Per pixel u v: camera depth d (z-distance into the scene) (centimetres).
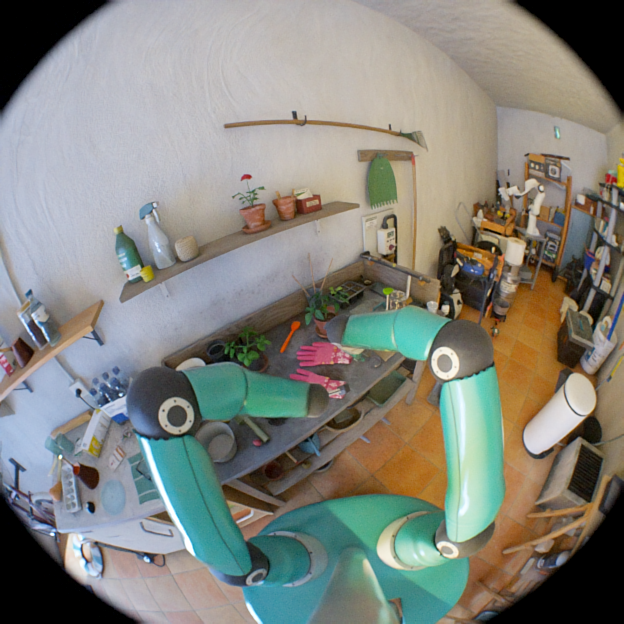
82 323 49.5
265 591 19.4
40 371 46.7
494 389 20.2
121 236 55.5
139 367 82.3
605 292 99.1
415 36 76.2
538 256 254.6
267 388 30.2
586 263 138.3
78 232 49.1
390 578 20.0
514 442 96.8
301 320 117.1
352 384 80.8
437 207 174.9
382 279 130.1
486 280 172.4
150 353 84.1
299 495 108.7
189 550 14.4
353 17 55.1
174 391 19.2
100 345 66.4
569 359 116.7
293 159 89.0
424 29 65.1
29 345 41.5
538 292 217.7
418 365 126.5
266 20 43.1
